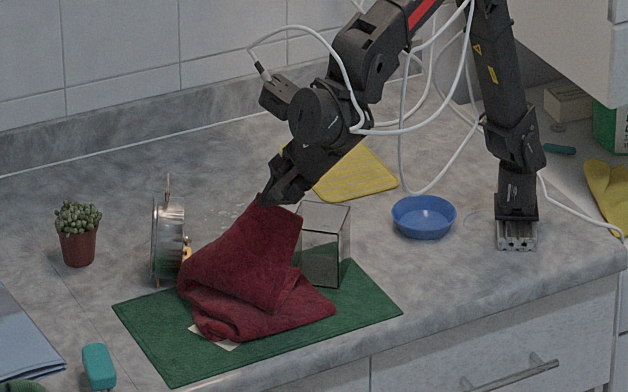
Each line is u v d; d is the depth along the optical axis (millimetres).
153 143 2895
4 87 2736
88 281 2533
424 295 2559
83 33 2783
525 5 2909
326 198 2773
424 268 2622
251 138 2932
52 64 2770
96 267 2566
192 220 2695
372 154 2905
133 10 2820
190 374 2353
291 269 2532
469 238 2704
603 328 2769
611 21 2706
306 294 2519
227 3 2914
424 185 2835
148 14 2837
